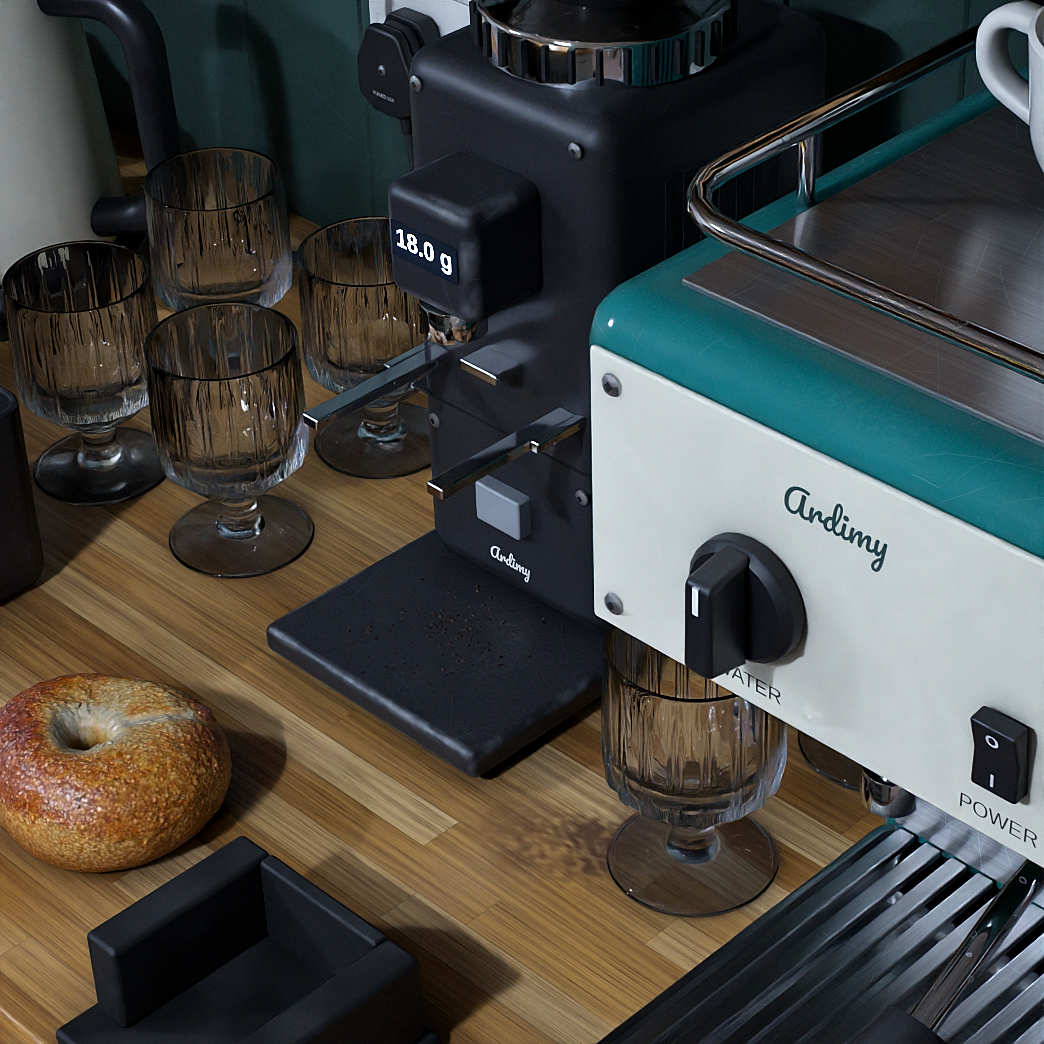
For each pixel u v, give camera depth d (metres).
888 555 0.747
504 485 1.272
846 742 0.796
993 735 0.735
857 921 1.027
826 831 1.194
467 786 1.227
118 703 1.211
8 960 1.141
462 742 1.219
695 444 0.788
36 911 1.166
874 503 0.742
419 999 1.072
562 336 1.192
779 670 0.805
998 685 0.737
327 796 1.224
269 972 1.119
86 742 1.208
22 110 1.520
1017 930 1.017
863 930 1.019
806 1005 1.050
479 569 1.330
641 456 0.809
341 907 1.087
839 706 0.791
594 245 1.153
